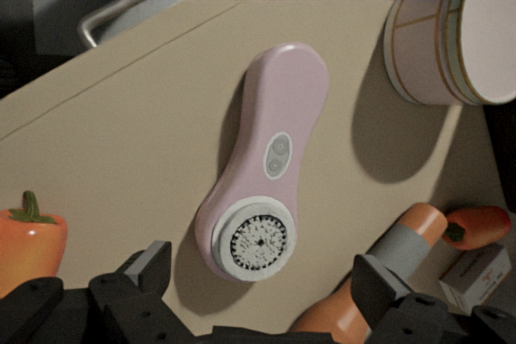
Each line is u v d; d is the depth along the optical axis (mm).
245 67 190
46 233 139
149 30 178
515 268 372
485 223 264
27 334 69
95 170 170
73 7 840
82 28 230
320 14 202
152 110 175
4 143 151
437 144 271
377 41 224
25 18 813
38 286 82
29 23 819
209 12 188
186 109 182
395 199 265
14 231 131
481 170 305
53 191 164
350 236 254
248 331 75
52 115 157
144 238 189
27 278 134
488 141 299
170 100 178
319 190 232
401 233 245
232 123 195
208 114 188
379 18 220
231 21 181
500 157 300
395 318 73
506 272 311
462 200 303
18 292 79
